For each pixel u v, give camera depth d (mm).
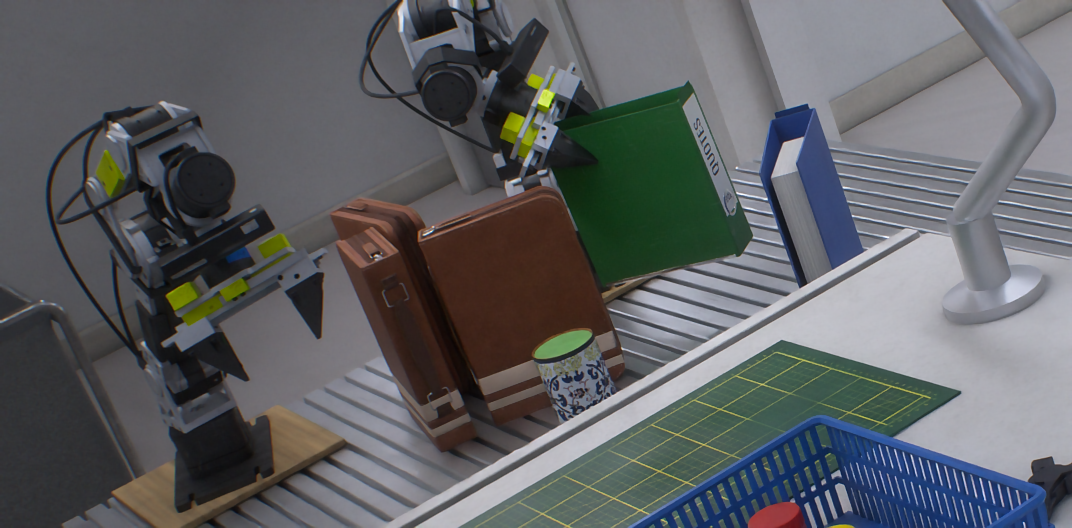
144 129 2434
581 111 2828
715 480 1754
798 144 2705
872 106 6497
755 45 5465
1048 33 6709
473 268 2686
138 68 6725
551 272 2706
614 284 2888
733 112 5460
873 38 6479
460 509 2093
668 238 2833
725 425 2067
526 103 2780
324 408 3023
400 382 2804
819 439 1805
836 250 2691
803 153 2645
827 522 1818
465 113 2703
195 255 2374
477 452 2700
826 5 6373
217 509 2780
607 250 2865
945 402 1963
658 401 2178
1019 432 1865
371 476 2739
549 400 2760
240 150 6937
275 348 6319
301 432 2928
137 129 2429
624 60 6103
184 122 2411
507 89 2778
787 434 1786
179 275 2372
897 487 1742
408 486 2672
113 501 2951
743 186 3318
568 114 2836
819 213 2649
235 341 6501
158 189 2426
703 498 1753
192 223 2405
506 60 2734
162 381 2803
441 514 2096
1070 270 2147
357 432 2894
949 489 1671
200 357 2453
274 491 2797
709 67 5403
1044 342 2014
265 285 2458
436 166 7291
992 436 1874
